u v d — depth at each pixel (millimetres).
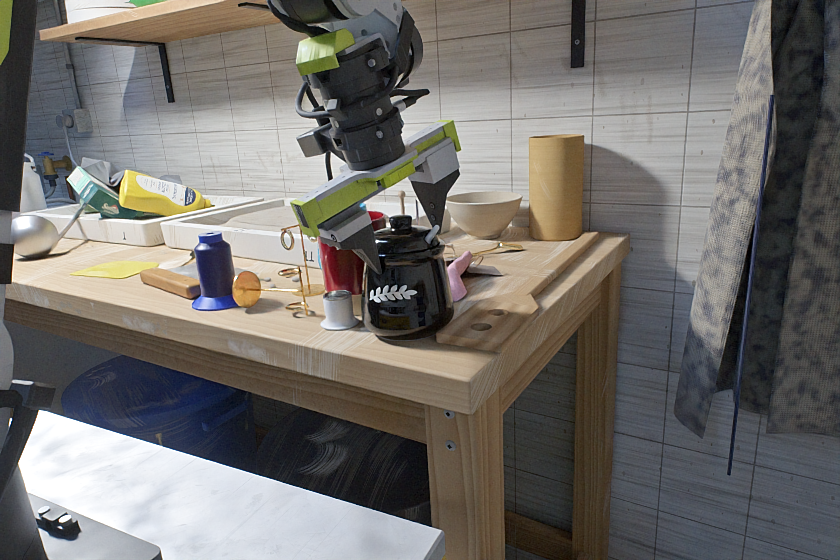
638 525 1145
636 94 930
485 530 585
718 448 1019
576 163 931
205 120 1477
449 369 515
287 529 318
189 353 790
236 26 1281
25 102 246
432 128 562
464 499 574
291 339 605
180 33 1336
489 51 1037
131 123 1641
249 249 948
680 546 1110
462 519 583
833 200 746
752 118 706
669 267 977
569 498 1214
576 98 980
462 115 1099
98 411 1132
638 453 1102
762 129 699
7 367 248
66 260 1028
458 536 592
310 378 672
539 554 1225
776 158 797
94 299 790
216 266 709
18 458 243
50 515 307
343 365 568
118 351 891
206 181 1540
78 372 1523
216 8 1063
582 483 1099
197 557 302
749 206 731
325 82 470
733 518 1040
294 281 812
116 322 775
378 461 900
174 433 1158
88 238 1187
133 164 1690
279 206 1290
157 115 1571
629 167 966
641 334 1035
